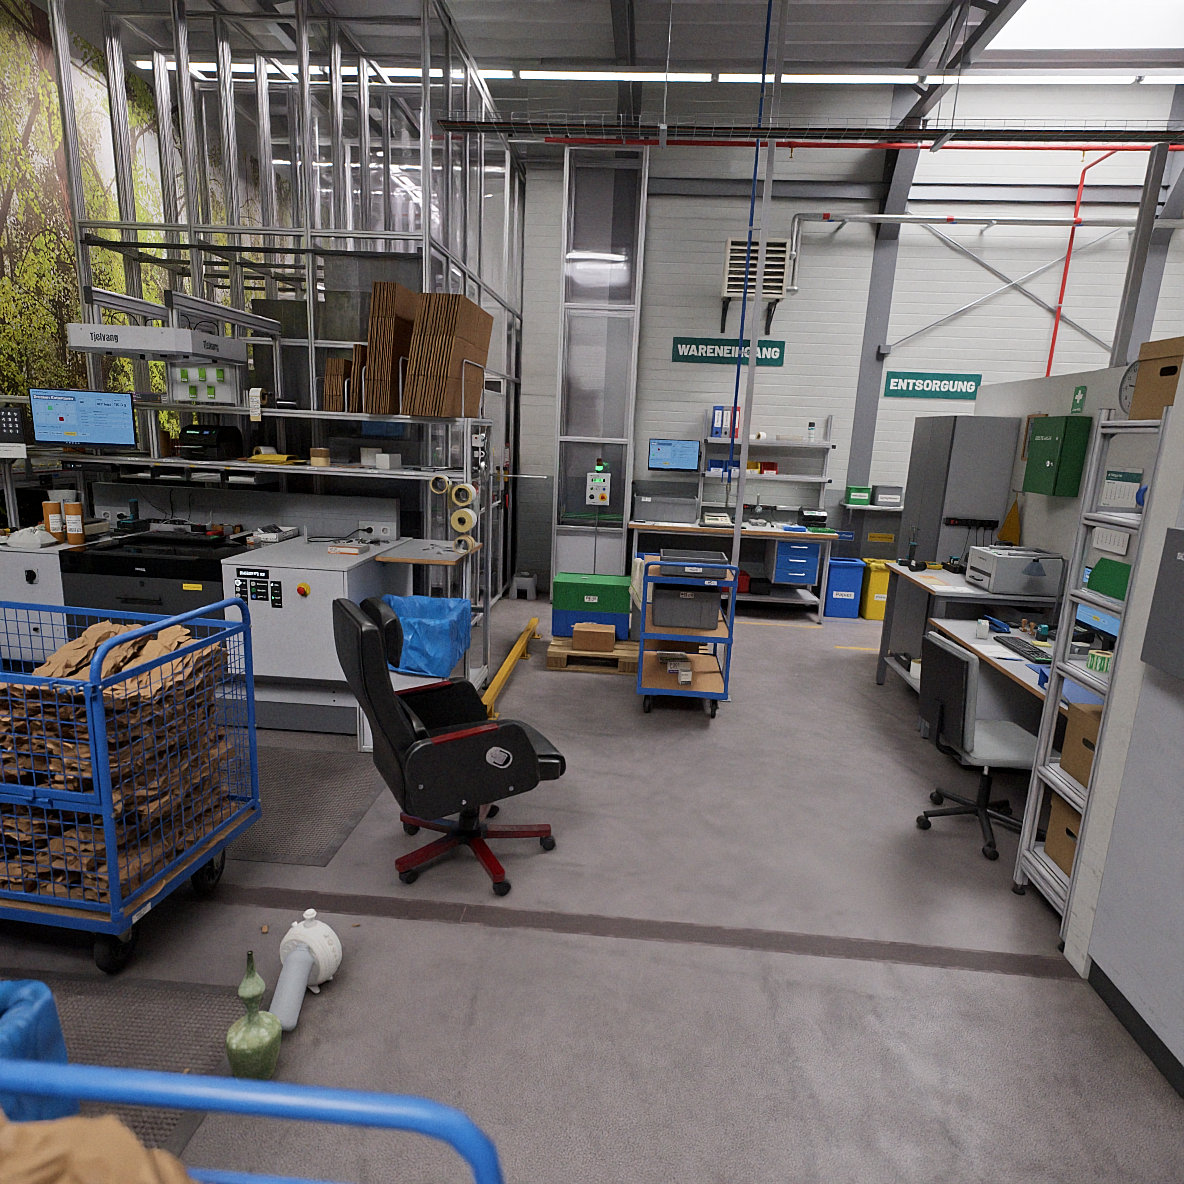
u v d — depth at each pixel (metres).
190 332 3.737
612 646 5.654
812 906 2.956
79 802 2.225
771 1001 2.454
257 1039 2.035
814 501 7.850
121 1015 2.276
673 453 7.674
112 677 2.181
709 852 3.298
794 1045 2.284
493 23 6.634
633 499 7.986
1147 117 6.933
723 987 2.505
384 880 2.996
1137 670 2.436
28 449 4.658
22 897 2.321
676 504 7.488
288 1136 1.931
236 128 8.055
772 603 8.103
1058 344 7.372
